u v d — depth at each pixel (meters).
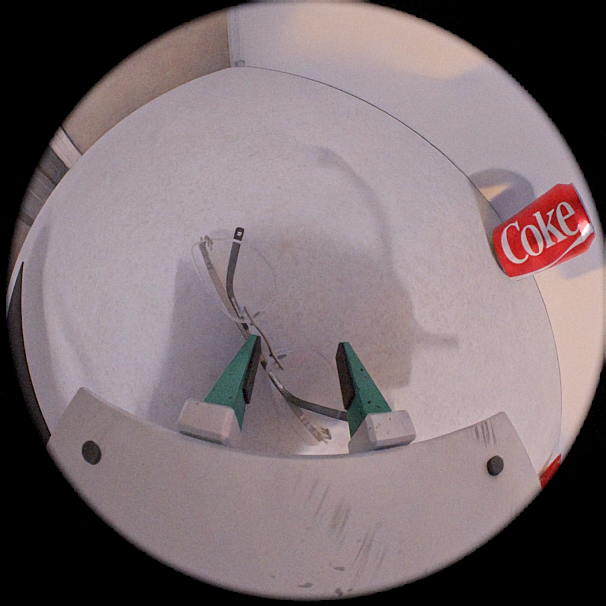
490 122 0.084
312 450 0.093
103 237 0.107
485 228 0.146
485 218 0.150
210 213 0.119
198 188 0.123
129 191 0.119
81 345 0.086
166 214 0.116
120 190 0.118
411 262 0.124
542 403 0.110
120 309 0.098
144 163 0.127
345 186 0.133
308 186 0.130
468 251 0.134
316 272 0.116
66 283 0.093
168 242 0.112
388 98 0.156
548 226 0.064
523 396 0.111
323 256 0.118
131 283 0.103
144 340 0.097
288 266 0.115
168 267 0.108
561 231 0.052
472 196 0.155
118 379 0.088
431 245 0.130
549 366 0.123
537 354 0.124
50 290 0.087
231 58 0.188
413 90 0.122
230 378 0.064
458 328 0.118
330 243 0.121
